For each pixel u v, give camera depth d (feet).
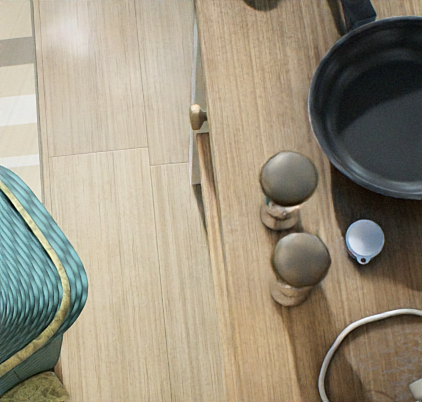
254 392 3.320
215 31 3.724
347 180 3.492
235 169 3.556
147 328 6.119
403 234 3.412
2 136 6.602
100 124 6.555
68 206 6.416
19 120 6.620
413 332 3.312
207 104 3.650
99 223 6.356
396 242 3.407
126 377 6.047
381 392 3.269
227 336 5.296
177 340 6.074
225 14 3.739
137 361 6.067
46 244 5.351
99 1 6.822
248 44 3.691
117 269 6.252
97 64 6.685
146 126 6.509
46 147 6.555
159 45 6.668
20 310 5.087
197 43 4.742
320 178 3.507
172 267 6.211
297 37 3.675
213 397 5.947
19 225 5.403
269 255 3.449
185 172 6.383
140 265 6.241
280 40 3.680
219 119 3.619
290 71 3.639
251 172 3.545
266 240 3.466
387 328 3.326
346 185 3.487
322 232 3.449
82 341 6.146
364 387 3.280
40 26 6.823
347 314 3.357
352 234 3.406
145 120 6.523
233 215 3.507
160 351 6.067
